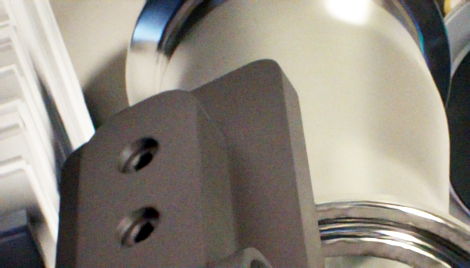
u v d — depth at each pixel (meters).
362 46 0.197
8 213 0.201
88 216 0.138
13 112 0.221
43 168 0.225
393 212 0.147
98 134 0.148
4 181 0.197
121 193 0.138
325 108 0.181
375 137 0.178
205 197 0.131
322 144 0.174
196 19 0.220
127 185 0.138
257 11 0.206
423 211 0.148
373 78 0.191
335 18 0.202
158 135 0.142
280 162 0.140
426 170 0.183
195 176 0.133
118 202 0.137
